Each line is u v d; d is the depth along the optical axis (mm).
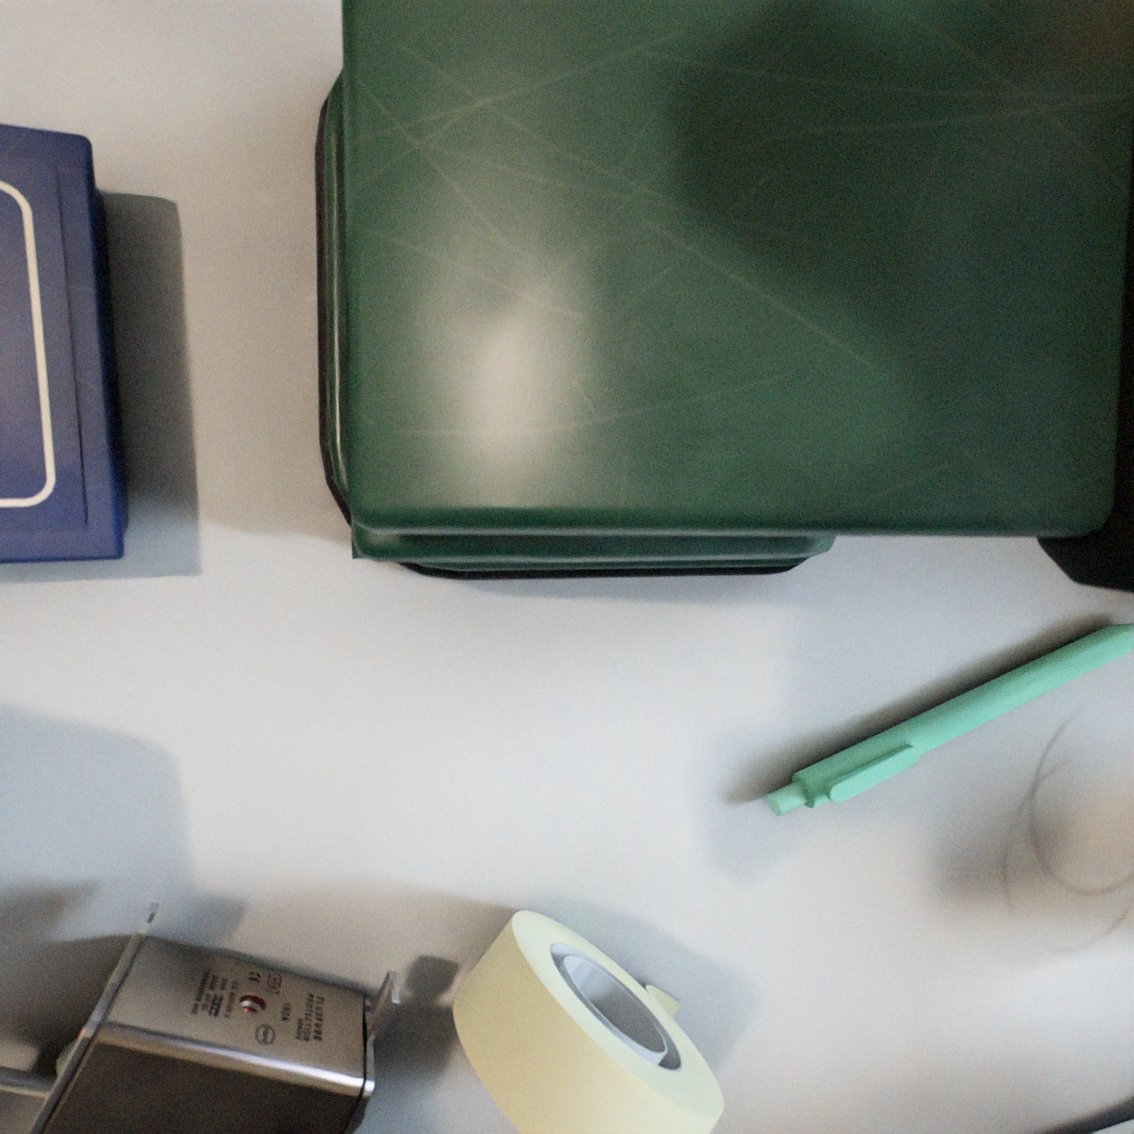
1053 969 230
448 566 150
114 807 145
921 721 198
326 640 156
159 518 144
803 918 199
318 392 148
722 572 177
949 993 217
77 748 142
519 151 99
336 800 158
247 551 150
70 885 143
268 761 153
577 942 171
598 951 177
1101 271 101
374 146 104
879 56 98
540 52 98
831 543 161
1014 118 99
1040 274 100
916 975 213
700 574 176
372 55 103
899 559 202
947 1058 218
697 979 189
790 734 194
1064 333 101
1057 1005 232
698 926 188
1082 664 213
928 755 209
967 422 102
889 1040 211
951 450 102
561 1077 125
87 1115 120
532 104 99
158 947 145
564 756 174
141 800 146
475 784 168
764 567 180
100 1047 120
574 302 100
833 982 203
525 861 173
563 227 99
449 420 104
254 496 150
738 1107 196
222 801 151
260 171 147
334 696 157
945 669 209
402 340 104
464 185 101
